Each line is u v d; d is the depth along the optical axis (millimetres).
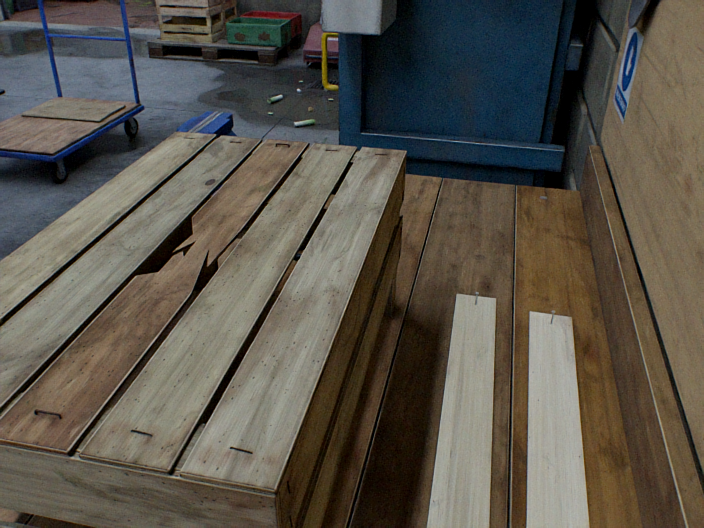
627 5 1105
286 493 350
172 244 812
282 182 796
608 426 665
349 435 651
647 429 579
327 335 438
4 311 459
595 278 917
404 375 732
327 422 447
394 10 1423
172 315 457
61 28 6841
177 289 486
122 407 377
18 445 353
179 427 363
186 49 5964
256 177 673
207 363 412
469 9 1456
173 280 497
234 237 560
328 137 3965
